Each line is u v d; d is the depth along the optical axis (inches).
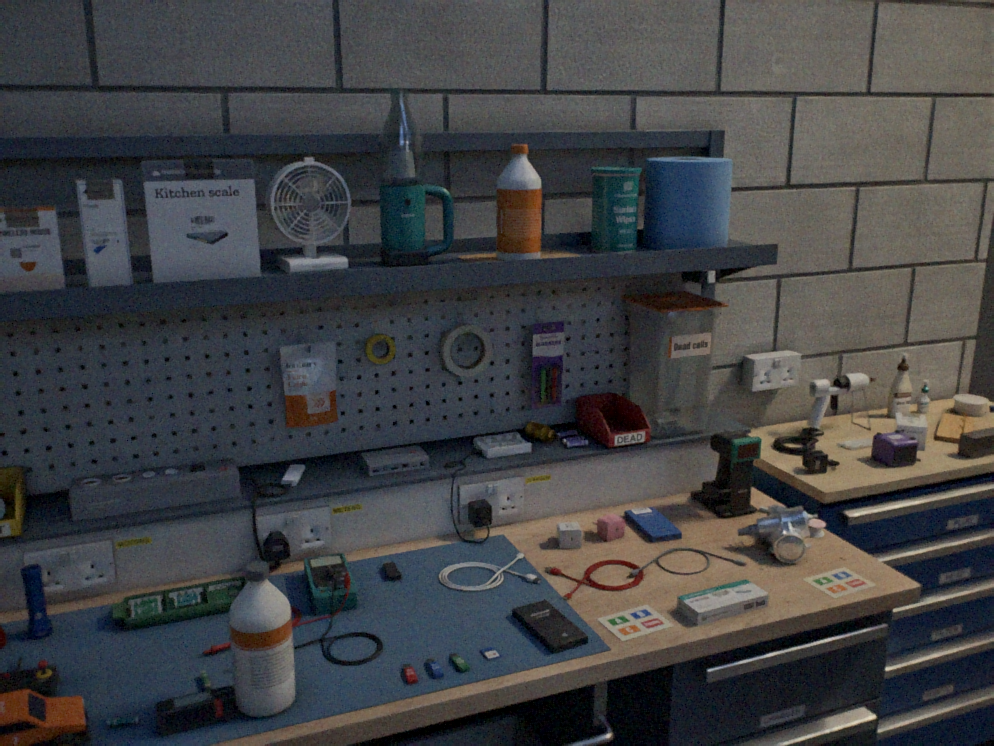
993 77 97.56
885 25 90.88
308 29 71.12
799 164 91.12
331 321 75.45
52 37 64.94
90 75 66.48
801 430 96.06
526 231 71.08
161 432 72.56
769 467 87.29
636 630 62.48
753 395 96.16
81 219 60.16
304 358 73.19
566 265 72.54
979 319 105.64
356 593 64.90
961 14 93.98
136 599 65.41
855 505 83.10
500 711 94.02
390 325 77.41
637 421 83.31
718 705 65.84
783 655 65.13
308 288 65.42
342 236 76.11
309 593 67.09
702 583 68.86
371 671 57.94
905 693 92.14
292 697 54.54
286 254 72.68
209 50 68.89
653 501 83.43
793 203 92.00
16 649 60.40
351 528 73.54
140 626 62.69
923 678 92.60
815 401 94.23
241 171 62.76
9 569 64.57
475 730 84.90
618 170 75.02
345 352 76.54
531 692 57.50
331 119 73.41
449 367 77.89
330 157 74.09
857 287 97.76
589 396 85.83
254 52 70.08
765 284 93.22
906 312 101.43
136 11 66.48
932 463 86.94
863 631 67.64
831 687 69.79
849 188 94.21
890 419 99.44
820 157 91.86
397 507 74.59
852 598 66.69
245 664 52.48
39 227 59.26
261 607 52.08
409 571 70.59
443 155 77.66
